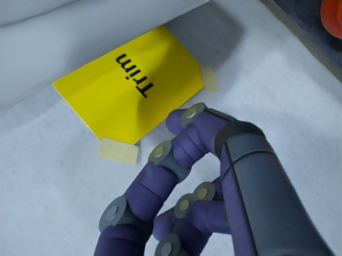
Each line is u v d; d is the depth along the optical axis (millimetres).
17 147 171
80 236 163
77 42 88
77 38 88
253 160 73
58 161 177
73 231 163
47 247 154
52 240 157
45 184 169
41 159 174
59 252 156
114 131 196
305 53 339
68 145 184
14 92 79
